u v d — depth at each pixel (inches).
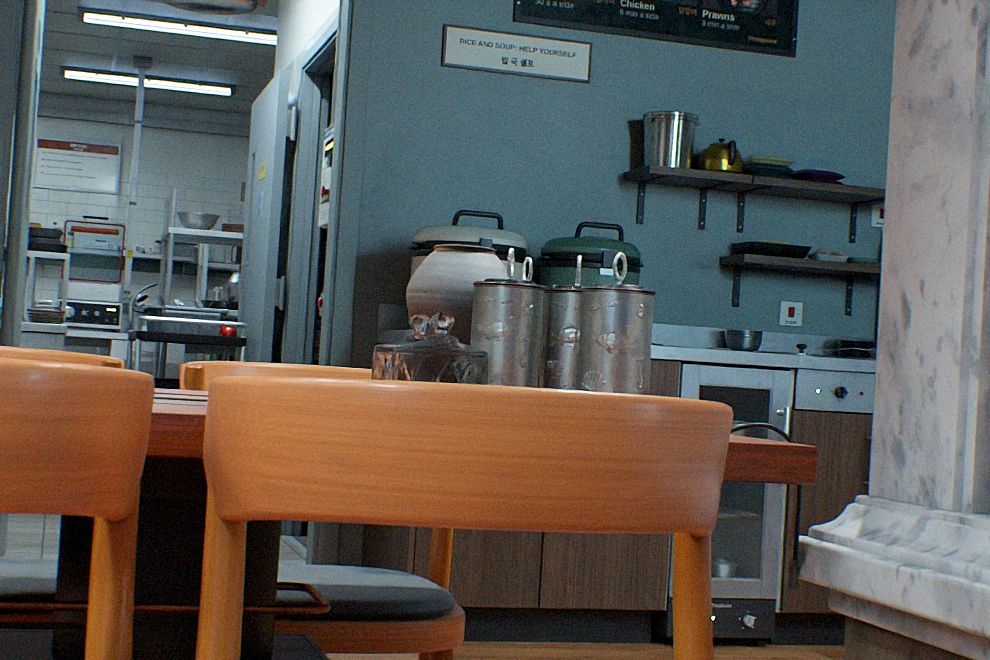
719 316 207.39
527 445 44.13
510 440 44.00
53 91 464.10
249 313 284.05
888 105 214.91
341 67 195.55
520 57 199.34
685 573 52.50
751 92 209.07
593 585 174.77
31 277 299.90
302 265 265.95
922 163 60.25
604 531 45.57
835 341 211.33
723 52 207.98
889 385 61.50
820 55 212.04
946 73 59.03
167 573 65.06
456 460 43.88
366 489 44.22
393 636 84.49
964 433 56.78
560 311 76.93
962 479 56.74
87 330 396.96
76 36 378.74
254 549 67.39
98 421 43.59
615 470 45.30
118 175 472.19
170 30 351.38
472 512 44.03
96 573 46.31
